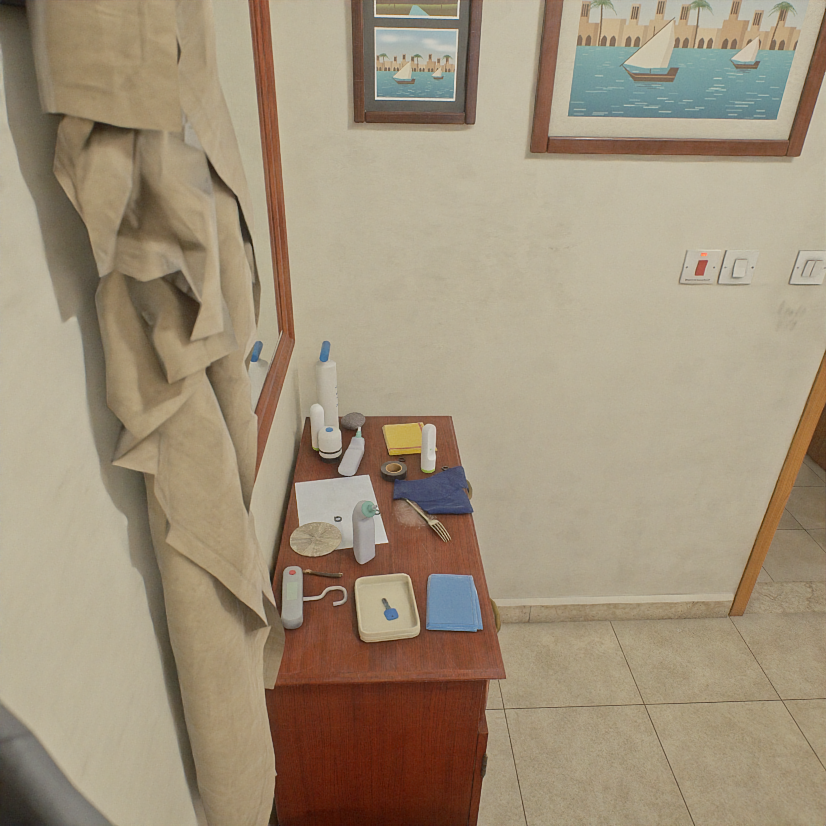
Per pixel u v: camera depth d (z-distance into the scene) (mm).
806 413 1825
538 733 1830
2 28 367
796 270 1613
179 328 442
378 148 1431
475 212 1511
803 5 1323
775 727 1860
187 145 404
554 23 1307
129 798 542
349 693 1017
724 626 2191
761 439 1876
